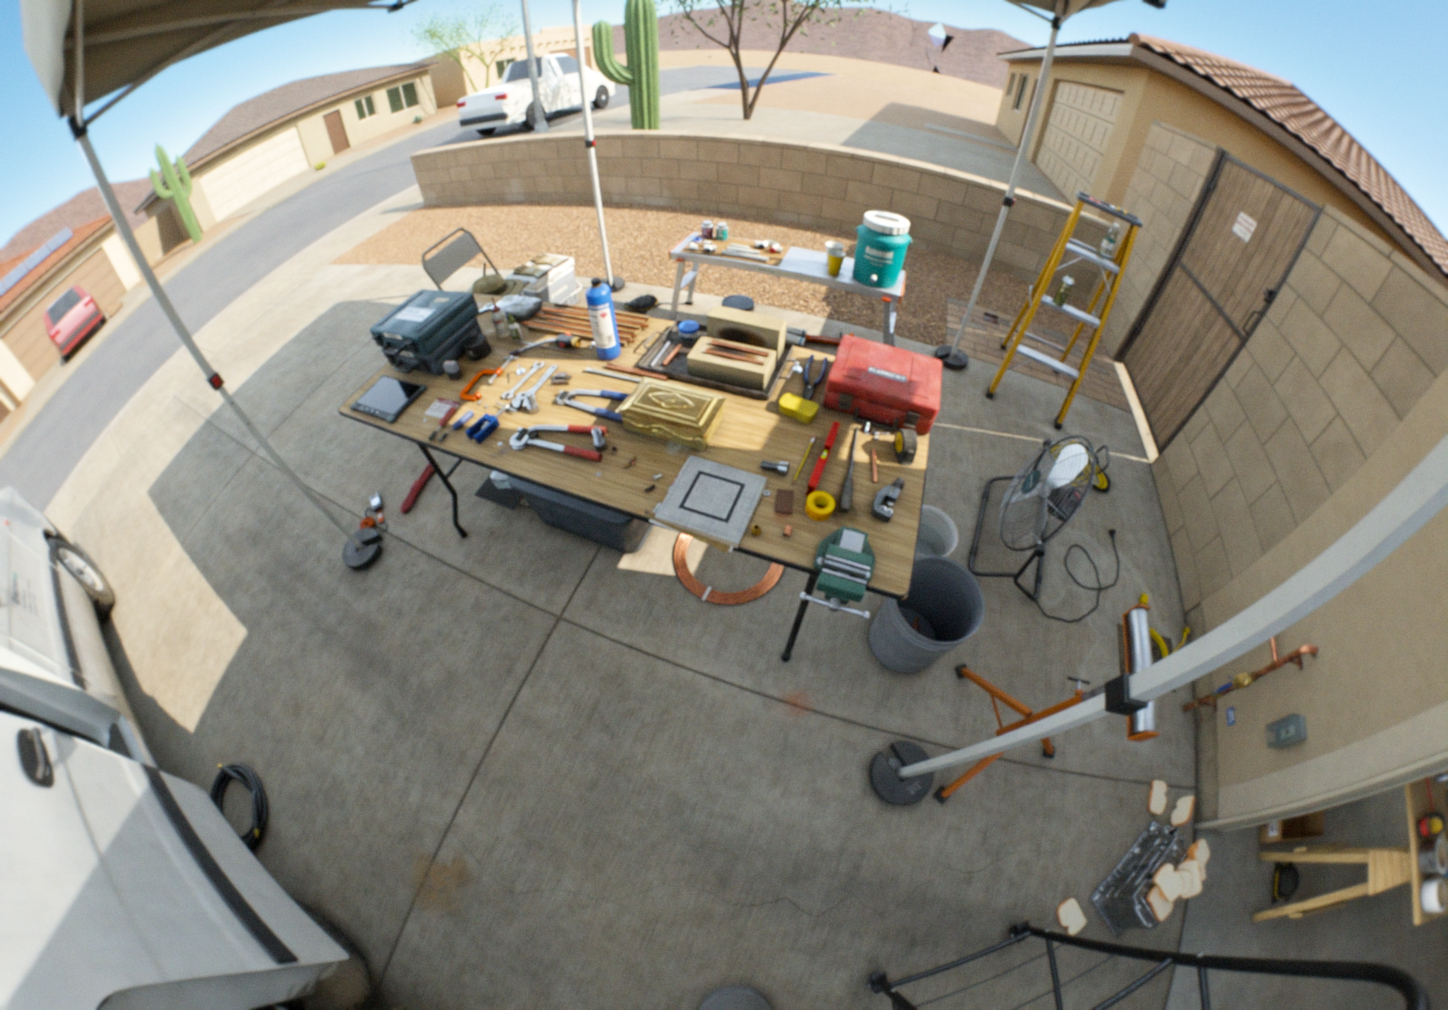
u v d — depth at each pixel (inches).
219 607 58.78
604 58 172.75
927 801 50.15
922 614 65.80
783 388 51.63
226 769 40.30
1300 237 40.30
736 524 40.21
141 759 27.56
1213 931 30.33
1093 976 31.93
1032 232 128.19
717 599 67.03
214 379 35.73
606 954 38.16
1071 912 38.30
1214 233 67.09
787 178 145.09
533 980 34.85
